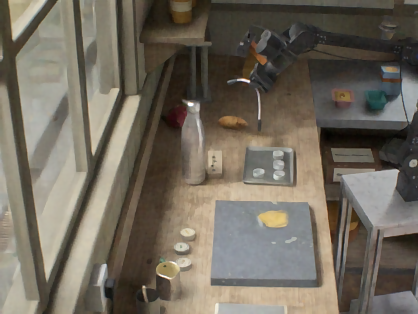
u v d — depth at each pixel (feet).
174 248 7.446
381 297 9.888
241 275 7.010
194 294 6.931
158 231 7.788
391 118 9.957
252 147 9.209
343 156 11.071
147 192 8.425
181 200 8.284
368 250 8.396
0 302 11.057
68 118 16.221
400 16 11.296
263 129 9.677
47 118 16.232
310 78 11.081
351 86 10.824
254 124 9.810
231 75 11.151
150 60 8.813
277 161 8.892
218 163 8.832
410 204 8.488
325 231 7.769
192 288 7.005
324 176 11.221
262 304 6.804
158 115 9.787
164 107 10.247
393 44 7.605
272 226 7.683
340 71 11.285
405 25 11.384
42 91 17.423
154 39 8.359
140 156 8.518
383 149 11.594
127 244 7.564
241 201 8.082
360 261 11.366
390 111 10.136
